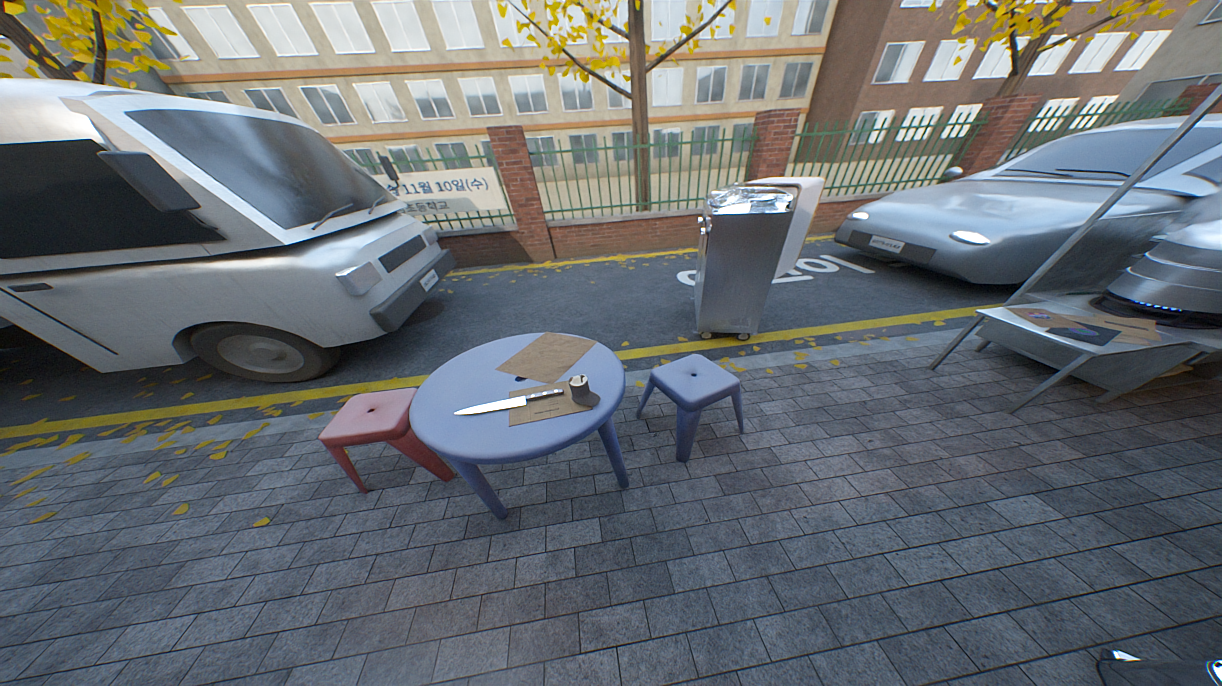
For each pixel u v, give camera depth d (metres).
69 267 1.444
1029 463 1.290
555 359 1.163
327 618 0.985
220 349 1.857
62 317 1.578
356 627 0.961
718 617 0.929
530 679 0.842
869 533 1.100
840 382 1.788
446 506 1.284
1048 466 1.274
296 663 0.898
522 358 1.183
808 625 0.901
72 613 1.039
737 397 1.324
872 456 1.363
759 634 0.891
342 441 1.160
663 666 0.848
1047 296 1.629
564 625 0.935
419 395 1.030
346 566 1.112
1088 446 1.341
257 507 1.333
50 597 1.084
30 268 1.425
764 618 0.921
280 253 1.606
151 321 1.648
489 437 0.854
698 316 2.169
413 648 0.911
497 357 1.201
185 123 1.393
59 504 1.406
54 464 1.616
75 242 1.385
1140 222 1.441
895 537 1.084
